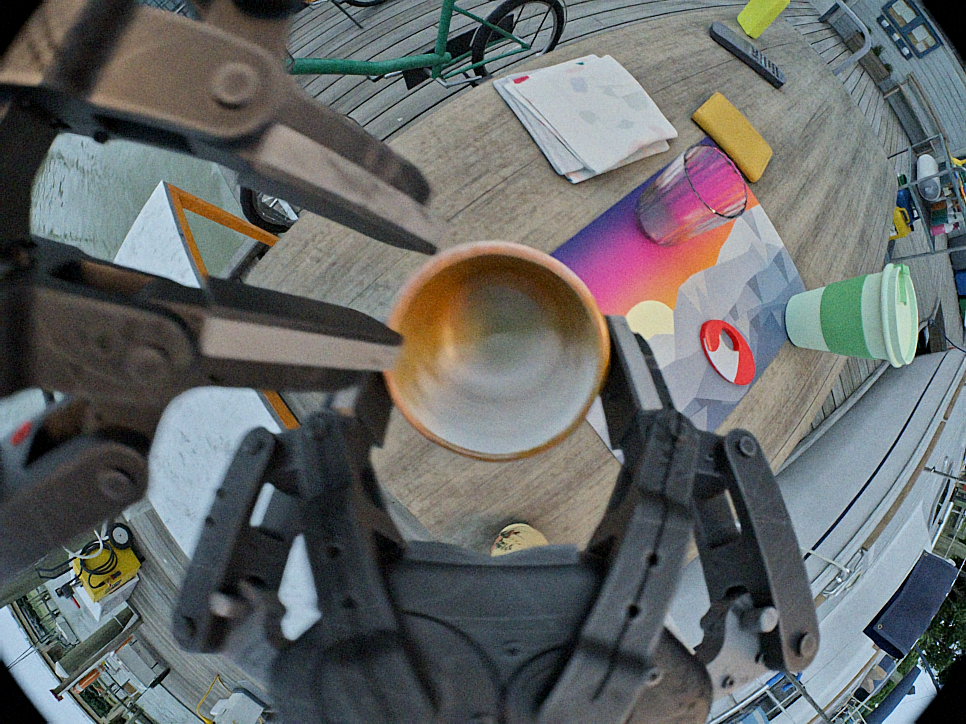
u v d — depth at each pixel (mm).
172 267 334
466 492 284
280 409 368
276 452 63
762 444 277
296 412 1162
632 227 268
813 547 814
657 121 249
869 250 258
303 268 277
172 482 350
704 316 270
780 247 263
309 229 276
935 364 783
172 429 345
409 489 285
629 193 266
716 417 274
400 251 275
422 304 100
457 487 284
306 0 770
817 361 271
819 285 266
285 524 65
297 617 356
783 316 267
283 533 64
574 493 283
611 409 83
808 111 248
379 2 1033
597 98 251
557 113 253
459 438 92
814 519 942
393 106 1097
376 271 276
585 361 92
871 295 136
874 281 133
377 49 1078
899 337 107
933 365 802
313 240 276
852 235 259
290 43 1075
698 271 268
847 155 248
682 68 256
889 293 113
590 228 269
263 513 67
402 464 284
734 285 268
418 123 269
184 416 343
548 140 259
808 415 274
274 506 69
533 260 74
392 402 95
